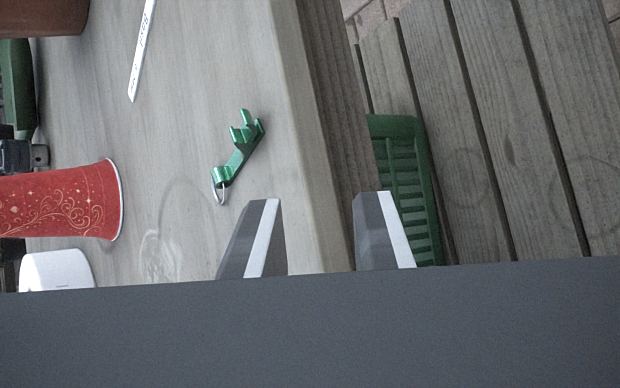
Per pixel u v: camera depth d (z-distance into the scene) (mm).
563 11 750
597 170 724
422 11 946
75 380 58
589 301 63
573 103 745
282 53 304
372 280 70
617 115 701
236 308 67
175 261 429
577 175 746
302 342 61
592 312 62
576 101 742
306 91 307
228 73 347
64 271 604
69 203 501
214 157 368
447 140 918
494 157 848
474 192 880
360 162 368
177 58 407
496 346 58
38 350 63
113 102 529
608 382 52
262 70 315
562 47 753
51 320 68
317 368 57
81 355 62
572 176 752
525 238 813
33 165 744
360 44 1074
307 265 290
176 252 427
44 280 587
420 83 958
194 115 389
